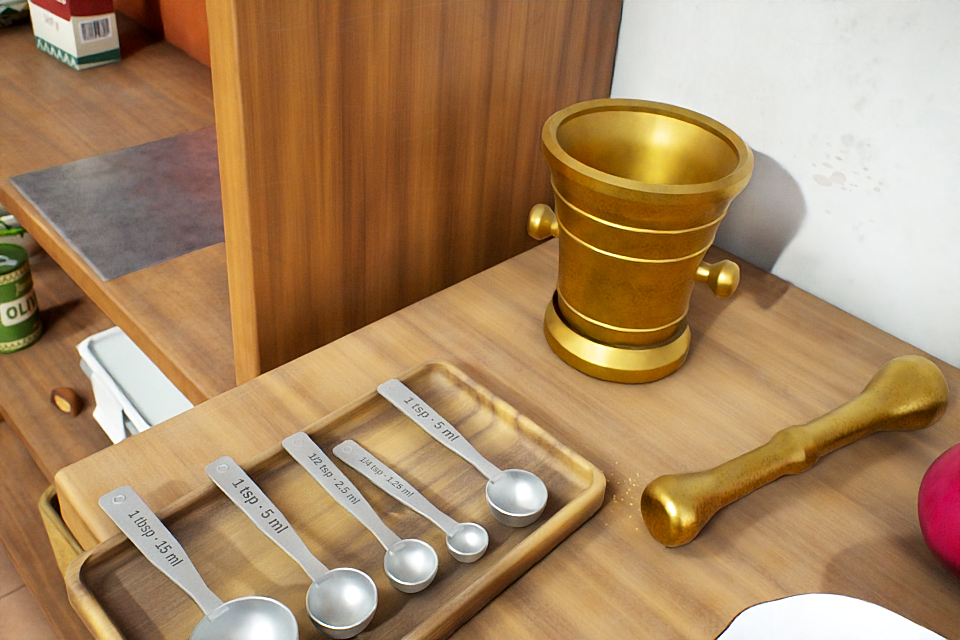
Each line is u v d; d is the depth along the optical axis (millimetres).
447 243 632
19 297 1200
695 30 630
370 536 413
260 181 502
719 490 429
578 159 533
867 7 542
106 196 852
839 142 579
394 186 575
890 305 586
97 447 1093
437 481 444
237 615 358
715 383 532
